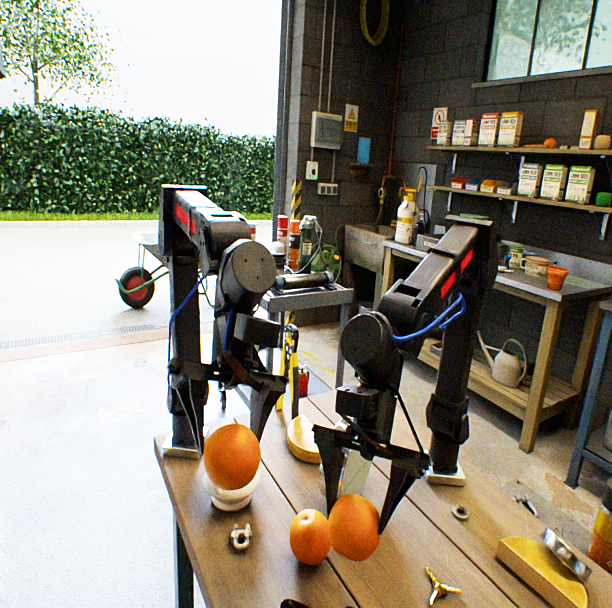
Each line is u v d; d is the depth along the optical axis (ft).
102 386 9.149
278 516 2.449
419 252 10.138
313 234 12.964
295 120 11.993
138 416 8.239
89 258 19.473
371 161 13.524
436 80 11.909
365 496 2.658
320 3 11.376
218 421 3.284
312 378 7.991
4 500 5.998
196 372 1.651
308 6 11.217
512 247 9.234
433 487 2.781
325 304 6.651
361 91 12.721
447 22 11.407
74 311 13.142
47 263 18.084
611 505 3.334
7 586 4.832
